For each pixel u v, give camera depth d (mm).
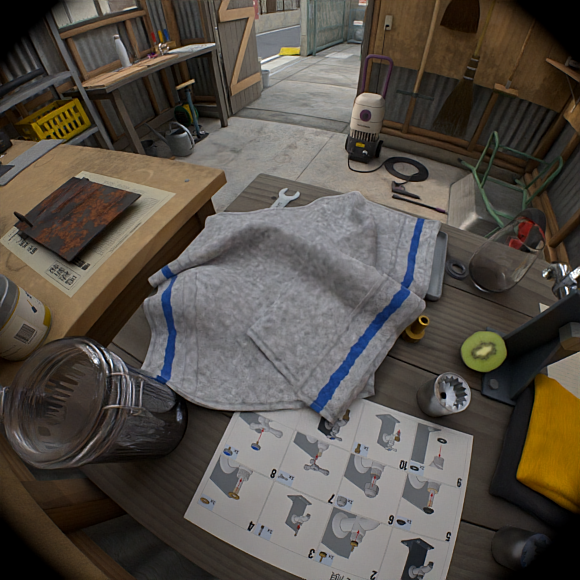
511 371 302
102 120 1910
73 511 204
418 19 1330
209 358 332
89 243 449
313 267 371
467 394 255
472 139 1806
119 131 2132
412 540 213
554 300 368
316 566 205
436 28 1326
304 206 503
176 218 488
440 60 1477
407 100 1875
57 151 737
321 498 244
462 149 1913
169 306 343
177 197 514
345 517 232
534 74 1231
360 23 5356
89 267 414
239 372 323
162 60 1591
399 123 2036
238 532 226
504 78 1356
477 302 373
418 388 306
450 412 249
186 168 580
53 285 394
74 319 354
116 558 243
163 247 534
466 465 250
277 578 200
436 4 1173
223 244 405
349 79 3582
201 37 2080
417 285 366
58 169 651
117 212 464
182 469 262
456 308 369
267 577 201
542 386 264
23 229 460
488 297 377
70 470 369
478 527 211
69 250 411
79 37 1411
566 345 218
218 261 428
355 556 209
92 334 431
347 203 484
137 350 346
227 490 250
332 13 4871
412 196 1760
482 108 1640
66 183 552
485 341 295
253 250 428
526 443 235
